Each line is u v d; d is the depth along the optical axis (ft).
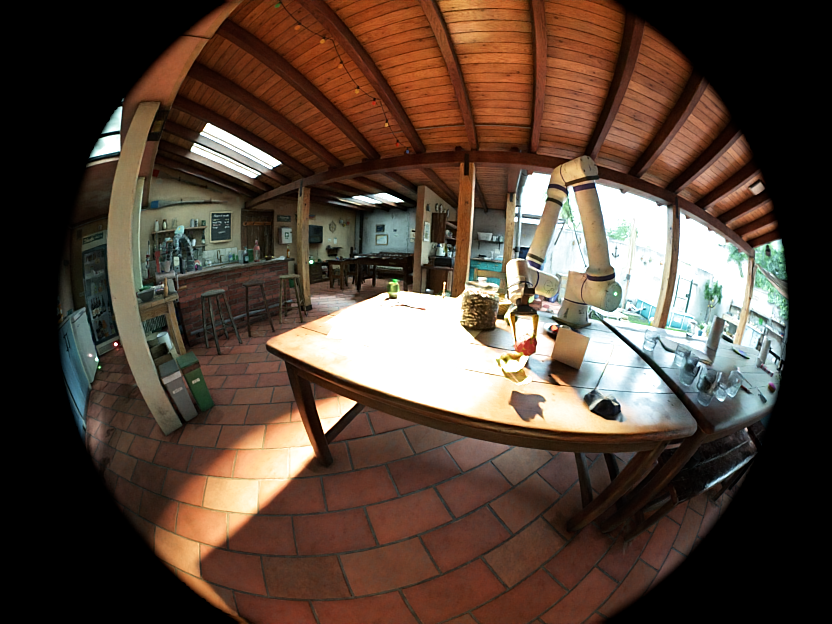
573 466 2.855
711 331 1.871
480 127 5.543
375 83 3.677
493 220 19.478
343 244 23.624
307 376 2.277
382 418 4.416
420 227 12.845
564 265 18.049
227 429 3.025
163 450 1.546
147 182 2.633
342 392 2.100
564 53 1.740
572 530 1.546
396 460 3.362
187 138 3.429
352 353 2.216
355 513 2.208
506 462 3.266
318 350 2.201
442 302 4.468
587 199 2.264
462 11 1.372
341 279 16.632
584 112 3.347
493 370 2.028
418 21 1.789
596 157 4.943
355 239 25.389
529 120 4.596
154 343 3.426
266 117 4.307
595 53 1.252
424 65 3.267
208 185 8.239
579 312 3.300
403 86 4.113
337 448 3.438
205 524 0.893
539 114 3.885
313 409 2.655
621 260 15.510
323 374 1.845
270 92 3.482
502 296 4.903
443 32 1.941
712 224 2.771
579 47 1.338
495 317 3.052
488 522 2.114
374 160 7.601
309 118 5.280
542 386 1.736
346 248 24.266
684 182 2.829
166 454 1.527
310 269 18.195
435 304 4.289
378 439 3.814
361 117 5.535
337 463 3.100
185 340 5.926
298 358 1.993
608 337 2.857
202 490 1.447
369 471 3.048
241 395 4.179
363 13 1.420
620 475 1.316
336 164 8.279
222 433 2.865
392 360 2.144
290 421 3.859
